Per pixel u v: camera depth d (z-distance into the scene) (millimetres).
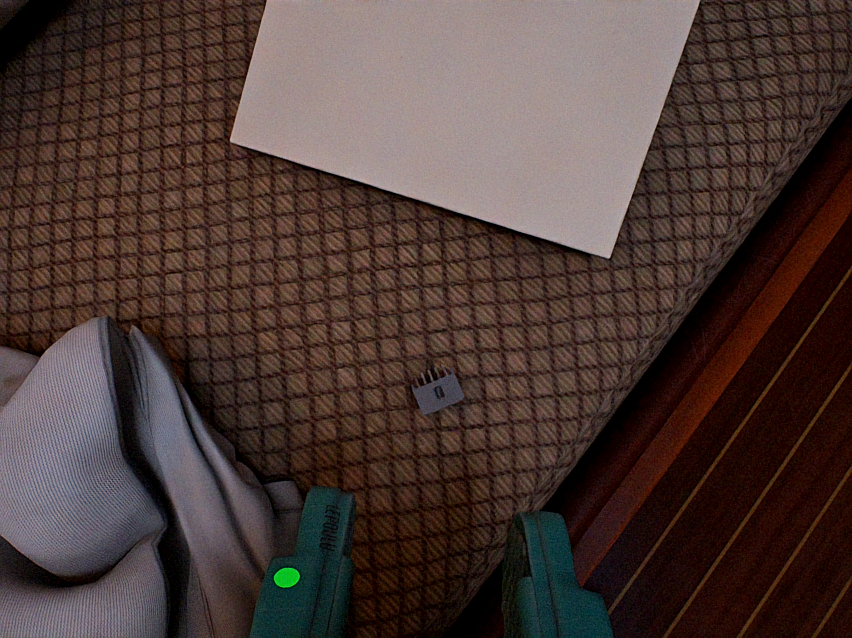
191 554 200
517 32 221
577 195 218
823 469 774
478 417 230
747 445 787
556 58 217
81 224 255
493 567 249
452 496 226
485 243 243
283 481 221
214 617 189
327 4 239
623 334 239
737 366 336
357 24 236
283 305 241
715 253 256
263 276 245
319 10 240
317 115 242
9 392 181
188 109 264
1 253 255
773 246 299
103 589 177
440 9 227
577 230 218
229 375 237
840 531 756
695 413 332
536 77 220
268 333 239
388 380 233
